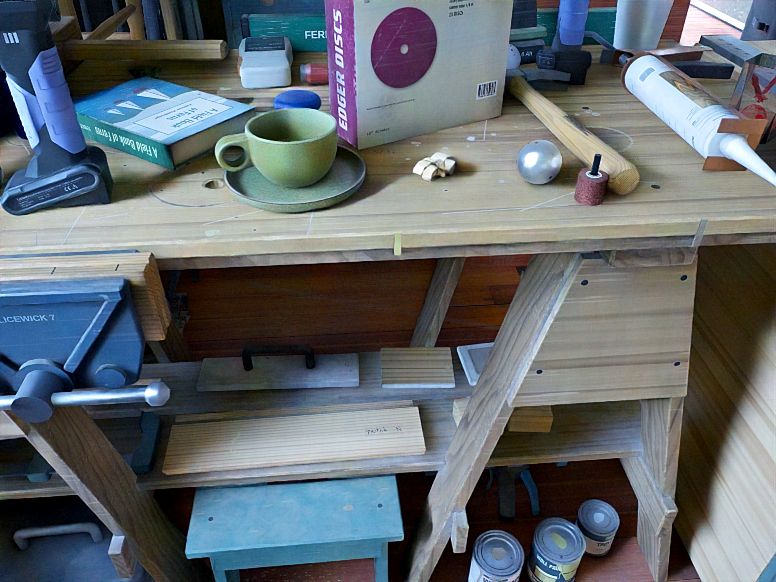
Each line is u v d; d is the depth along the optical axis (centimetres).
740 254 92.8
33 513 110.7
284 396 109.3
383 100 67.1
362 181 61.1
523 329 76.5
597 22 98.2
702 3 437.8
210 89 84.2
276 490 100.6
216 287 182.9
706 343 102.8
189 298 178.8
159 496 126.9
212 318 171.7
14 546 105.8
